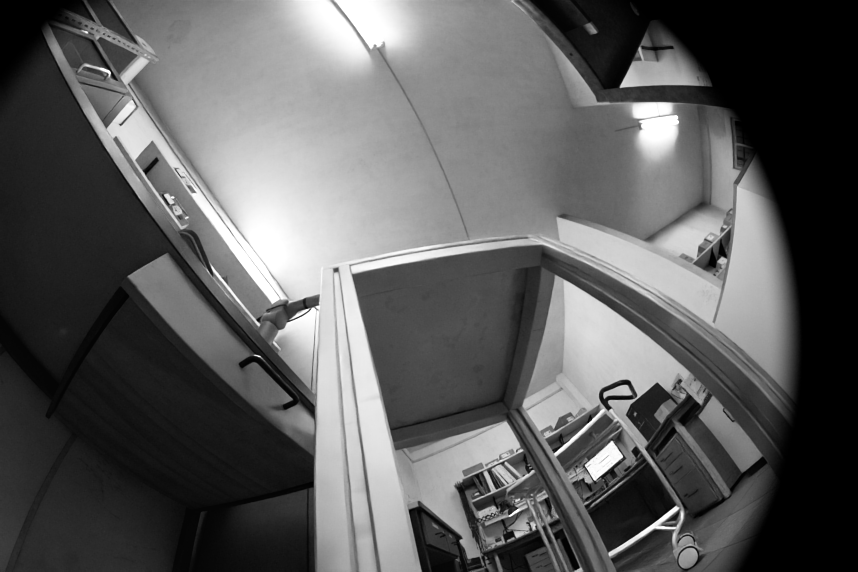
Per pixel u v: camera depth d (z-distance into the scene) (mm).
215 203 1733
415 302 400
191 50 981
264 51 1125
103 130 181
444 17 974
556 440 2859
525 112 1457
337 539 87
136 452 395
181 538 523
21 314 278
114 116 485
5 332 270
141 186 247
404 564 74
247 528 569
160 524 523
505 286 394
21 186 158
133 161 623
